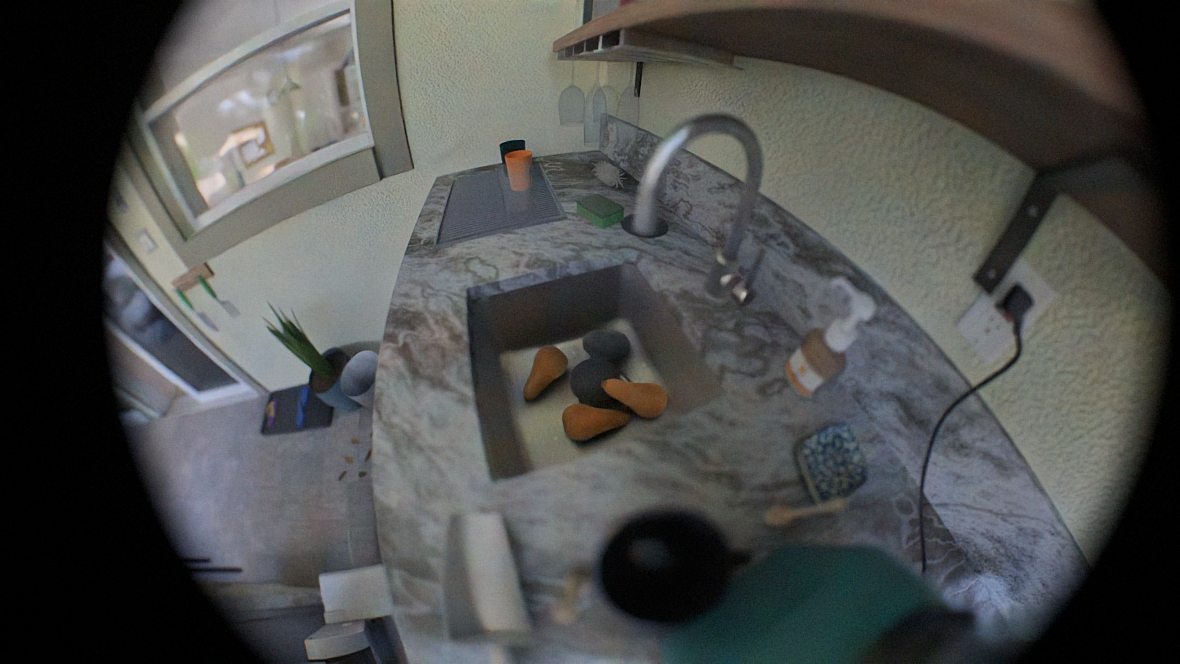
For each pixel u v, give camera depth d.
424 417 0.242
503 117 0.765
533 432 0.438
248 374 0.511
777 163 0.384
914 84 0.117
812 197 0.346
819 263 0.342
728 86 0.413
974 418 0.137
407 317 0.343
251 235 0.353
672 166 0.612
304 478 0.477
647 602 0.113
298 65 1.511
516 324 0.511
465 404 0.269
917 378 0.216
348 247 0.701
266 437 0.472
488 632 0.087
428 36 0.456
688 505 0.218
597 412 0.442
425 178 0.751
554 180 0.749
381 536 0.123
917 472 0.197
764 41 0.206
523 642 0.080
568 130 0.906
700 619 0.103
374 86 0.449
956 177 0.152
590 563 0.166
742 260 0.490
